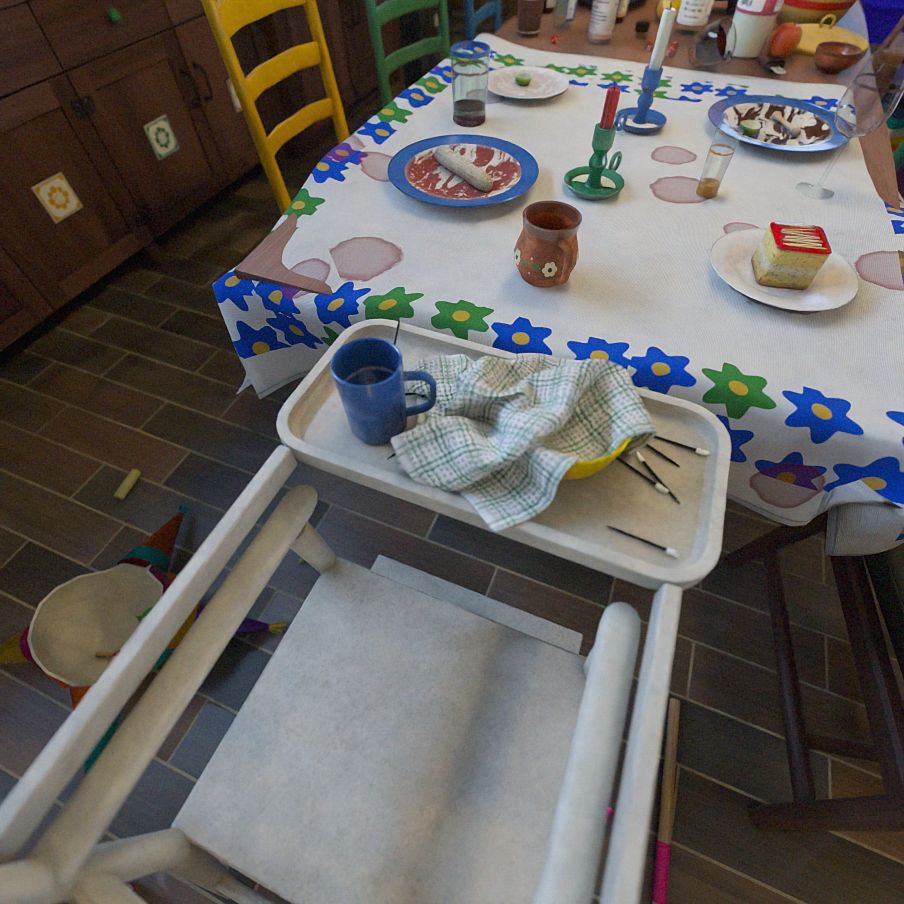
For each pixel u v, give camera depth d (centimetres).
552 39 133.1
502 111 107.0
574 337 62.7
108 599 115.8
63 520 134.3
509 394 47.7
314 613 63.0
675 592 42.0
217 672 111.6
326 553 62.1
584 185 86.5
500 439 47.2
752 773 100.2
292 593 122.3
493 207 83.7
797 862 92.0
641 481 50.5
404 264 73.7
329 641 61.0
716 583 123.5
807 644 114.9
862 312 66.9
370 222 80.6
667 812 94.6
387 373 52.5
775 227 67.7
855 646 79.0
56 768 35.1
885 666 74.4
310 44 135.8
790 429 55.4
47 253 160.2
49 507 136.7
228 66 115.1
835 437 53.7
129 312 185.9
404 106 103.5
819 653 113.7
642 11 151.4
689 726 105.1
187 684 41.1
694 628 117.1
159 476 142.6
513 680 58.3
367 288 69.7
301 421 55.2
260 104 221.5
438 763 53.5
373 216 81.7
